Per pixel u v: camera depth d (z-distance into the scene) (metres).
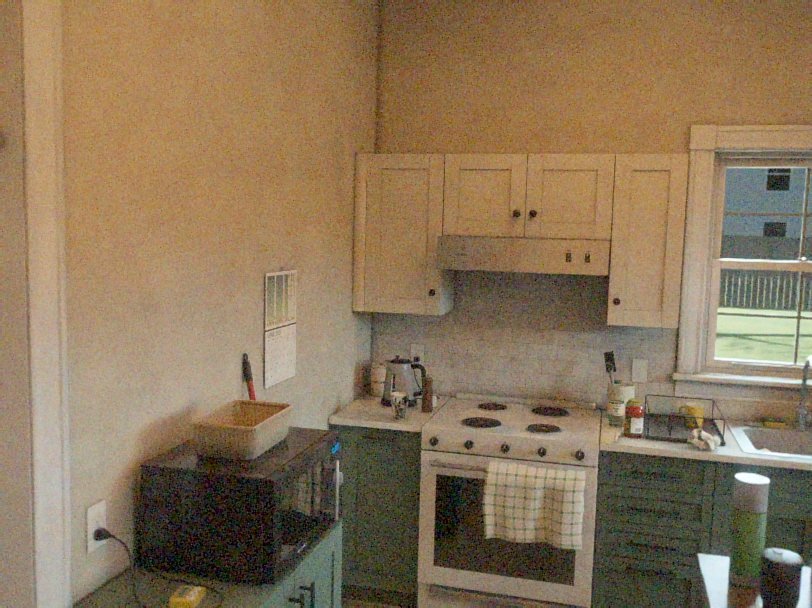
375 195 3.684
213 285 2.444
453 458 3.356
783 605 1.662
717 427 3.444
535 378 3.887
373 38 3.873
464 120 3.872
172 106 2.169
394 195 3.668
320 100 3.233
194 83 2.274
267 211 2.795
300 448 2.195
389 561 3.542
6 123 1.632
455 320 3.969
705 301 3.721
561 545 3.151
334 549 2.375
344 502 3.565
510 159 3.502
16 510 1.717
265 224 2.785
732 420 3.648
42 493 1.728
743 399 3.634
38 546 1.722
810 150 3.492
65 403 1.771
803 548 3.063
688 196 3.610
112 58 1.904
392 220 3.682
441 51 3.871
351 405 3.752
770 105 3.502
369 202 3.695
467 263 3.465
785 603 1.660
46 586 1.755
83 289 1.843
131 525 2.081
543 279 3.832
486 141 3.853
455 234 3.600
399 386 3.732
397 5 3.908
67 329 1.796
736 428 3.489
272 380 2.895
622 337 3.758
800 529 3.066
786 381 3.556
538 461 3.292
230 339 2.572
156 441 2.177
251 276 2.698
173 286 2.221
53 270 1.718
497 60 3.803
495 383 3.943
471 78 3.844
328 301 3.446
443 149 3.913
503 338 3.912
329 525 2.331
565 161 3.440
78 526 1.870
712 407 3.570
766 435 3.476
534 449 3.265
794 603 1.662
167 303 2.195
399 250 3.686
